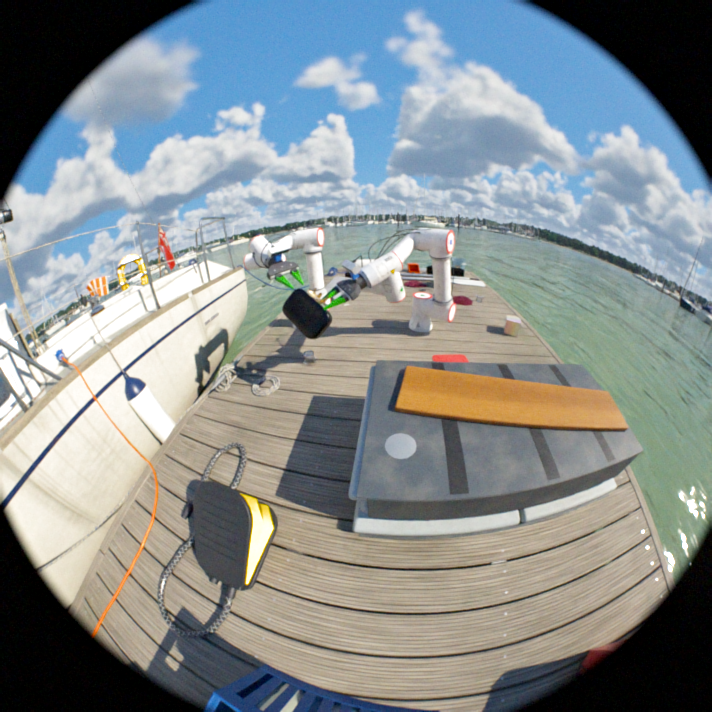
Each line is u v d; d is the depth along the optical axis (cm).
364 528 44.2
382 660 15.6
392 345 123.8
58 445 25.5
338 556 40.7
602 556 18.9
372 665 14.5
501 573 29.8
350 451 69.7
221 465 62.6
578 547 25.9
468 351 114.8
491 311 161.1
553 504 38.1
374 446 47.0
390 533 42.9
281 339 137.2
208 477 58.5
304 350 124.4
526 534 36.7
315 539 44.7
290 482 59.7
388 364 72.4
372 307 172.2
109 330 78.0
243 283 212.2
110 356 61.4
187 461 61.7
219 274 181.5
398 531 43.0
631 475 33.4
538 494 33.7
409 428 50.5
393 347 122.0
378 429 51.0
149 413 75.8
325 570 37.3
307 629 22.7
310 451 69.9
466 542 40.1
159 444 95.6
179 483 53.2
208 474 57.7
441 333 132.9
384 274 74.3
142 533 32.6
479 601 25.1
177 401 116.0
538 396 51.1
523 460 38.0
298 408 87.2
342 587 33.4
